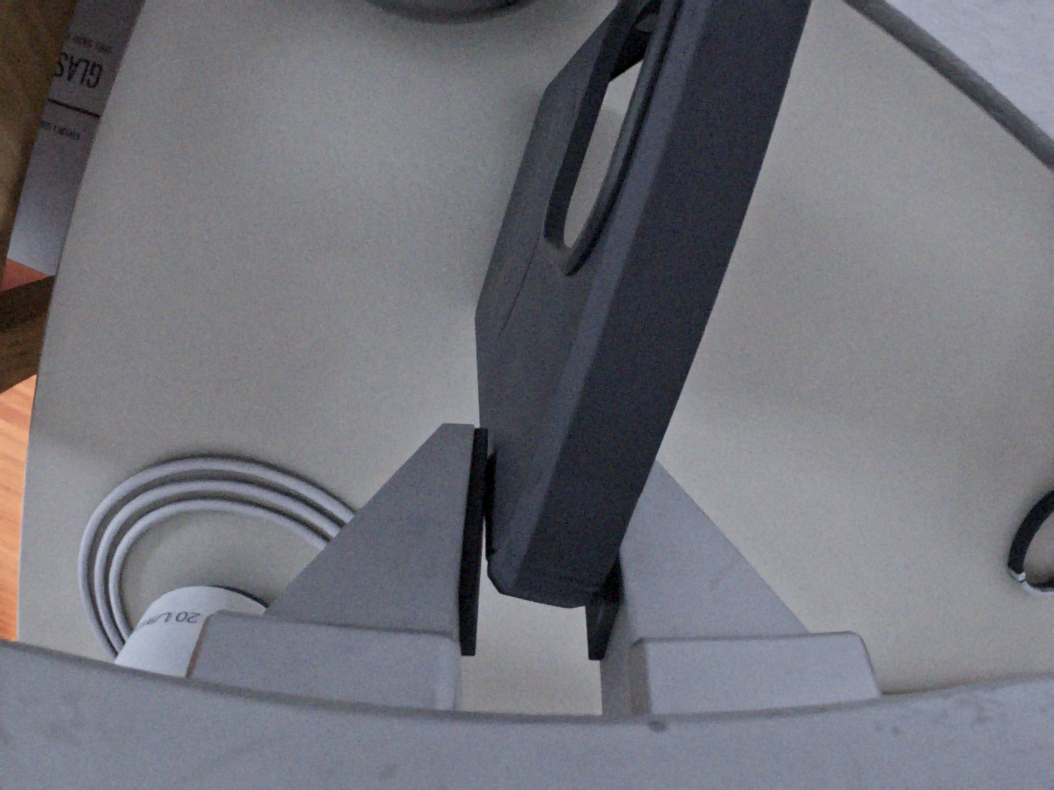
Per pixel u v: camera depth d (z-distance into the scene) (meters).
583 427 0.067
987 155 0.223
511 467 0.081
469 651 0.082
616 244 0.062
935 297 0.242
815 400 0.252
